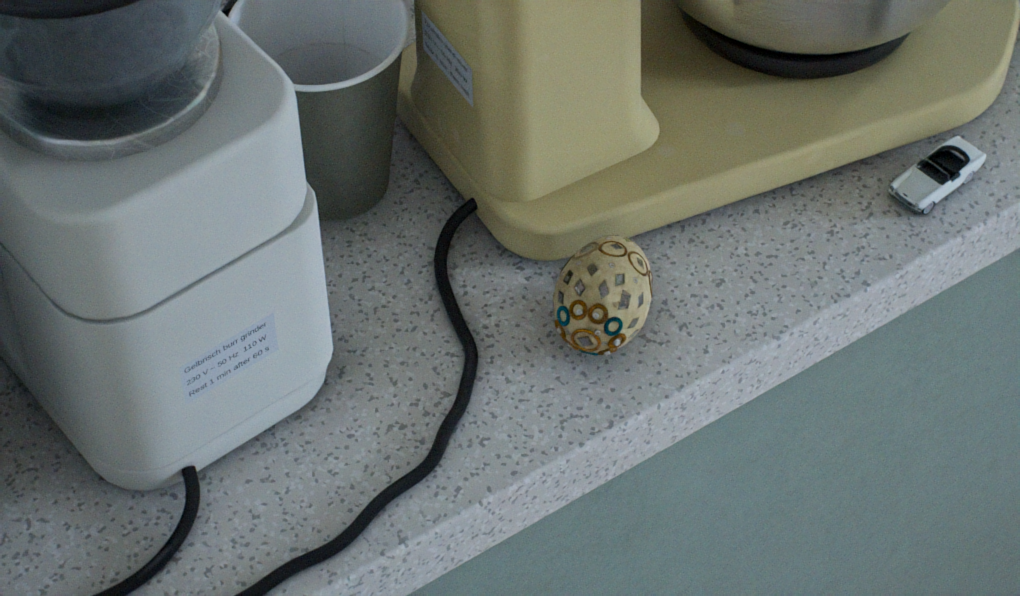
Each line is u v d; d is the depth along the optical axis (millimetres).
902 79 1099
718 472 1140
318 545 940
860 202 1081
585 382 1002
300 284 925
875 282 1044
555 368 1008
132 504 955
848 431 1204
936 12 1065
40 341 920
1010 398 1311
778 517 1223
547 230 1030
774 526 1228
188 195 840
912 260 1054
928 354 1201
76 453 975
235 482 963
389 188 1089
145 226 834
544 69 990
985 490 1385
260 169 860
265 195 872
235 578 928
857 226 1069
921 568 1408
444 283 1036
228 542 941
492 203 1042
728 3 1038
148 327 874
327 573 930
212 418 942
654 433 1006
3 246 894
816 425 1174
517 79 988
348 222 1073
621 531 1118
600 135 1045
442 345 1018
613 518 1103
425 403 994
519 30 965
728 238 1064
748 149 1065
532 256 1043
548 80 997
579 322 984
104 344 874
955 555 1429
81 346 879
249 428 966
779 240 1063
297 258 912
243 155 848
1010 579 1525
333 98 992
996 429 1330
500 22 962
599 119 1037
